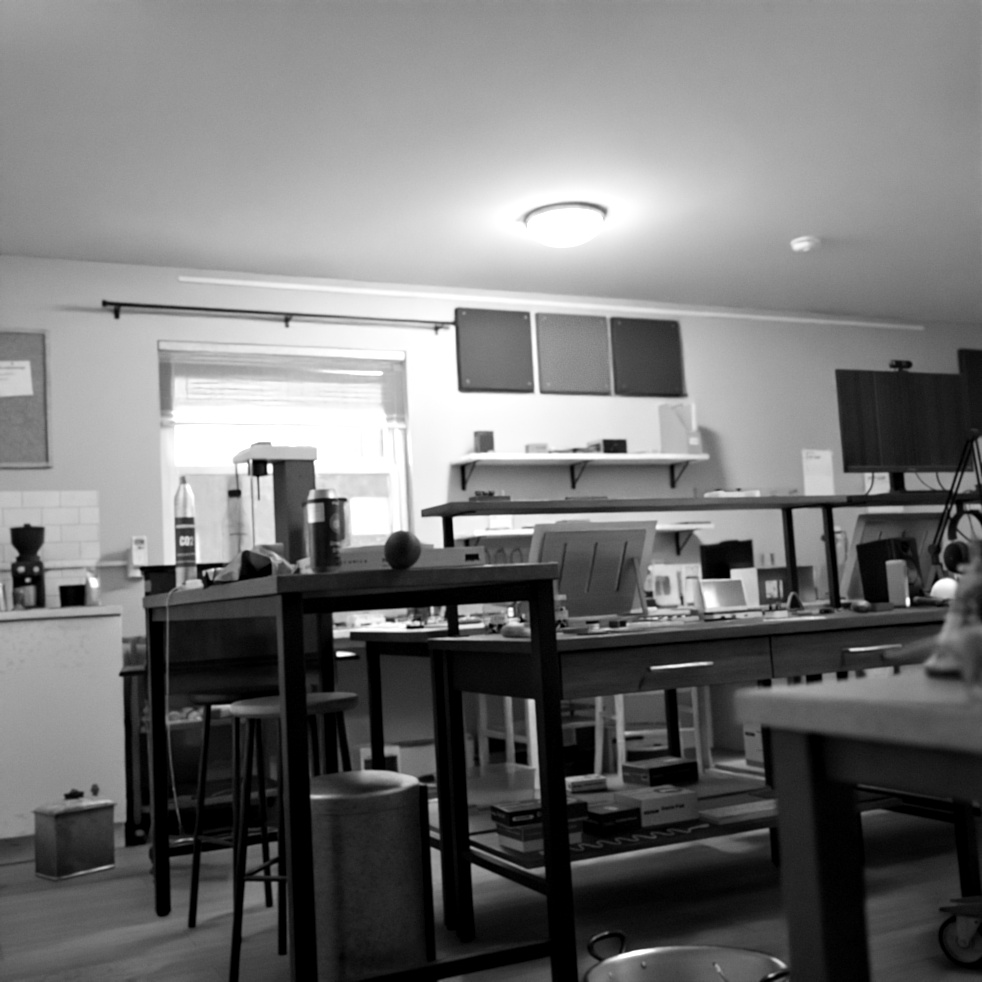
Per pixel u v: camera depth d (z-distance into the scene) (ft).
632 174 14.405
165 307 16.714
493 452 18.525
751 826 9.531
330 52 10.799
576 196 15.081
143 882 12.301
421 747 17.767
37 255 16.244
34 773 13.740
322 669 11.769
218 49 10.625
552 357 19.592
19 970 9.452
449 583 7.203
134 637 15.834
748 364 21.608
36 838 12.938
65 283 16.447
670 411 20.231
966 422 12.249
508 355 19.229
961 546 11.660
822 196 15.664
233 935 8.684
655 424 20.557
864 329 22.960
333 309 18.154
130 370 16.704
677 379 20.665
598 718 16.370
